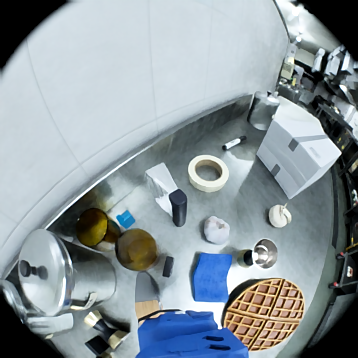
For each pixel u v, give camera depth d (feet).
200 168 1.294
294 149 0.905
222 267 0.713
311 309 1.599
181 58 0.733
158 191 1.138
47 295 0.217
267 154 1.262
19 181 0.371
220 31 0.705
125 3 0.217
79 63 0.346
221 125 1.747
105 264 0.682
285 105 2.983
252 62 1.440
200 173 1.258
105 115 0.652
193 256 0.836
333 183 4.759
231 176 1.244
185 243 0.891
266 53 1.562
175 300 0.654
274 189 1.160
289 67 2.742
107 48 0.387
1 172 0.248
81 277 0.394
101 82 0.504
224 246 0.873
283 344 0.283
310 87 19.647
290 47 11.182
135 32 0.404
